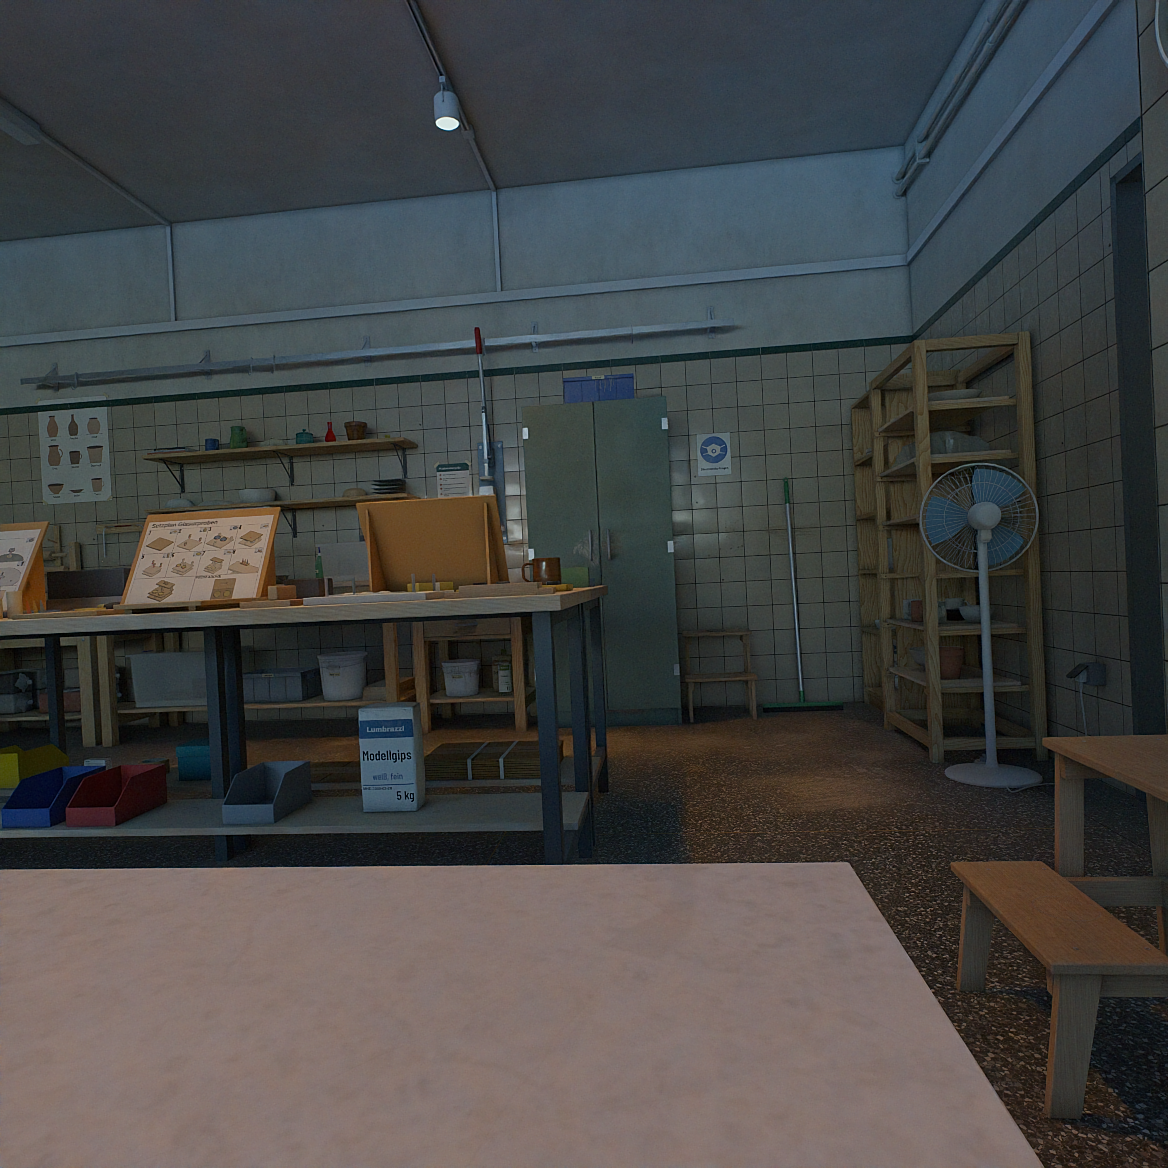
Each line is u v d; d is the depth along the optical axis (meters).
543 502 4.258
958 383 3.773
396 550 2.500
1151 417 2.528
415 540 2.478
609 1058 0.082
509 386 4.846
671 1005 0.092
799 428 4.657
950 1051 0.080
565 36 3.506
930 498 3.159
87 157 4.272
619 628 4.223
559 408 4.241
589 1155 0.068
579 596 2.019
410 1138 0.072
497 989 0.097
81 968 0.108
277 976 0.103
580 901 0.122
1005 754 3.255
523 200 4.818
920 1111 0.072
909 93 4.060
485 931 0.113
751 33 3.547
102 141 4.131
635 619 4.213
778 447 4.672
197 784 2.604
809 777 3.049
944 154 3.955
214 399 5.060
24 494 5.218
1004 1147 0.067
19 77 3.599
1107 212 2.581
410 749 2.162
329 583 2.595
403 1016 0.092
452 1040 0.087
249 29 3.366
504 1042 0.086
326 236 4.960
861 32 3.576
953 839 2.294
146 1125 0.075
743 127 4.296
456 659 4.909
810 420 4.649
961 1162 0.066
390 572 2.542
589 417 4.224
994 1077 1.234
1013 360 3.307
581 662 2.282
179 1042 0.089
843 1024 0.086
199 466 5.078
